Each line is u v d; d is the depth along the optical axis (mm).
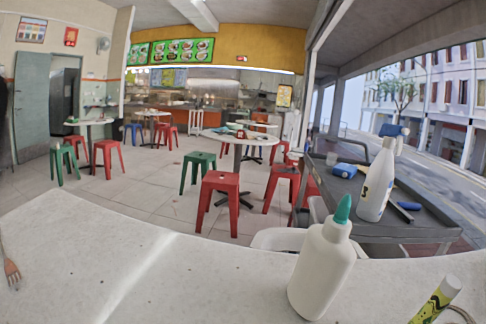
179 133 6018
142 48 5639
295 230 352
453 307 120
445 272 192
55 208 261
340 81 7526
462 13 994
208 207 1905
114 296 154
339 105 7820
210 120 6041
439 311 86
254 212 2038
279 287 208
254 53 5319
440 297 90
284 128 4653
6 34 1056
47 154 2764
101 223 265
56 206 267
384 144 414
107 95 4285
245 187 2637
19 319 62
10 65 1435
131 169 2726
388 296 179
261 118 5794
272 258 259
